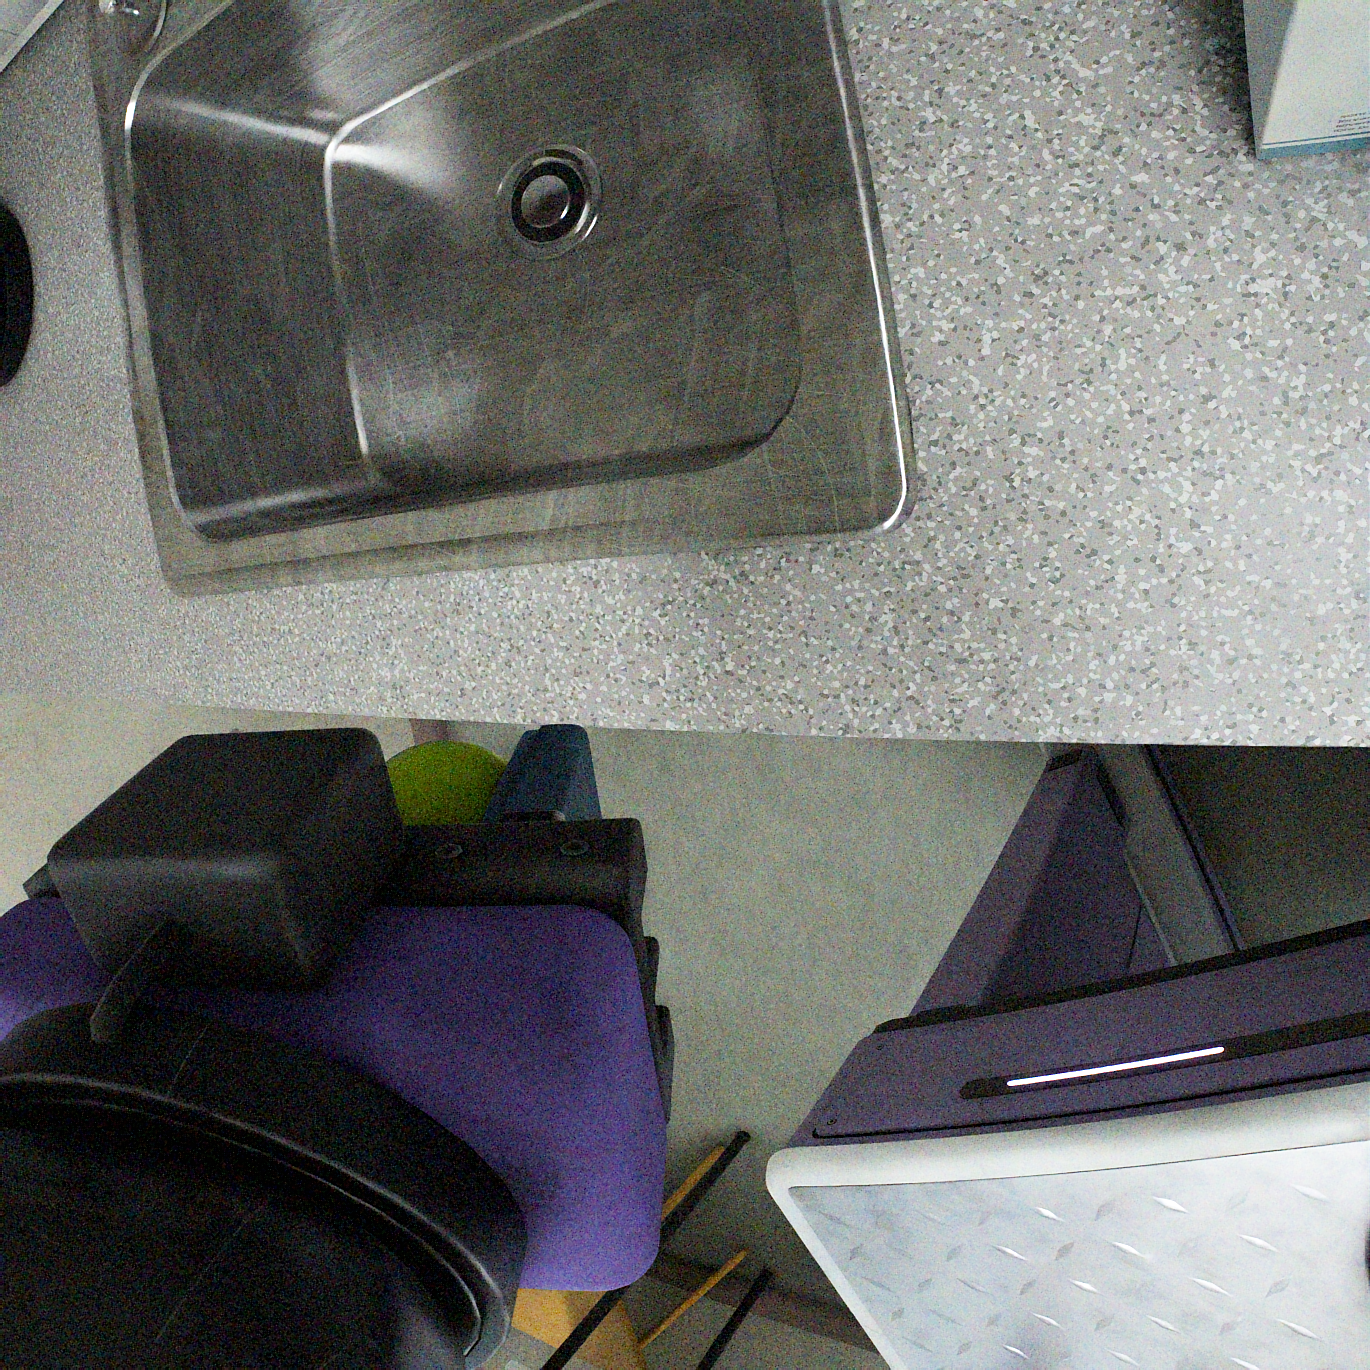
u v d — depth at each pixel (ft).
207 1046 0.255
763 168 1.620
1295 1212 0.944
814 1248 1.390
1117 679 1.047
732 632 1.297
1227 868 3.778
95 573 2.231
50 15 1.784
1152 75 0.828
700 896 5.355
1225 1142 0.976
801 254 1.085
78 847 0.295
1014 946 2.069
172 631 2.077
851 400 1.111
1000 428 1.037
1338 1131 0.898
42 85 1.870
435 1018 0.295
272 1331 0.186
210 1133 0.235
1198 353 0.900
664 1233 4.878
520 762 0.548
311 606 1.759
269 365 2.103
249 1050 0.260
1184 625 0.990
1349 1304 0.935
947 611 1.133
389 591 1.629
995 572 1.089
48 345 2.109
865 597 1.183
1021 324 0.989
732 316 1.744
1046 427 1.010
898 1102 1.396
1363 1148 0.884
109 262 1.868
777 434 1.173
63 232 1.955
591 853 0.400
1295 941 1.301
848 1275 1.366
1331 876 3.537
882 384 1.080
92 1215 0.202
